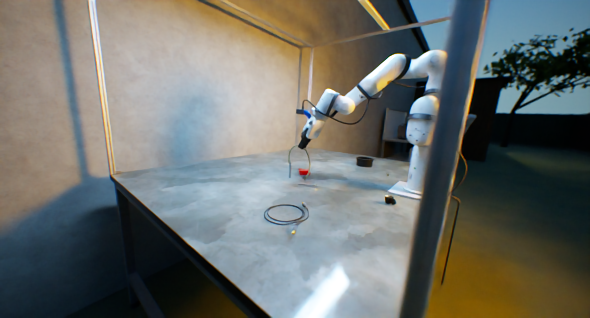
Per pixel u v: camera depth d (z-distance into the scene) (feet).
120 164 3.650
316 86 7.941
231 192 2.653
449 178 0.506
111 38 3.309
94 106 3.280
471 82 0.461
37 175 2.939
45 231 3.082
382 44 12.709
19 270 2.947
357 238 1.747
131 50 3.523
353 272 1.355
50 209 3.087
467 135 20.426
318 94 8.133
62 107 3.021
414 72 2.808
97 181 3.448
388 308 1.105
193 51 4.297
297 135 7.496
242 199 2.448
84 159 3.286
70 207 3.248
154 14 3.691
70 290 3.400
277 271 1.334
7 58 2.602
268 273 1.314
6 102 2.647
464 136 20.578
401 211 2.315
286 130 6.980
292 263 1.413
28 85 2.758
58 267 3.249
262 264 1.391
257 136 6.021
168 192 2.560
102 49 3.249
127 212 3.310
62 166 3.113
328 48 8.172
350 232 1.836
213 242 1.605
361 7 9.798
